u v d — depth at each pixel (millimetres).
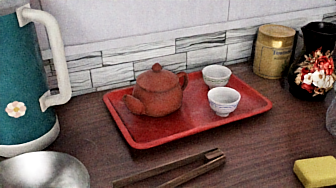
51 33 463
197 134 603
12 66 475
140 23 697
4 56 462
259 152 561
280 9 825
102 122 634
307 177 483
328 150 565
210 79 695
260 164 537
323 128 617
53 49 477
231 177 513
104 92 728
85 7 637
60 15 626
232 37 807
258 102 676
